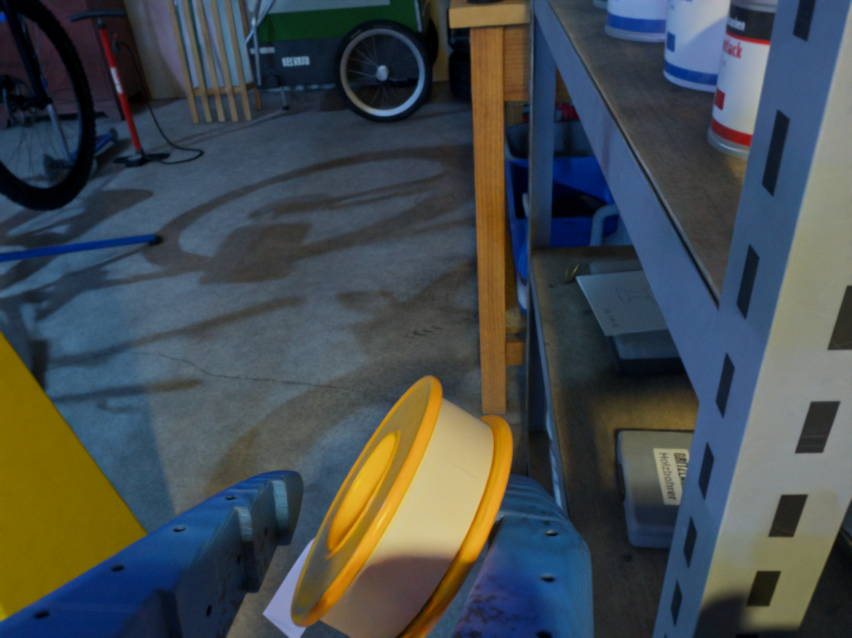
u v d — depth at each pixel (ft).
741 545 0.747
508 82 3.911
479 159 4.121
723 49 1.088
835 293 0.567
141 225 8.748
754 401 0.636
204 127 12.165
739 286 0.661
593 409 2.666
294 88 13.863
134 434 5.353
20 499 2.900
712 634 0.841
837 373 0.612
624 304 2.982
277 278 7.294
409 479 0.278
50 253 7.554
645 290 3.064
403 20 10.847
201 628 0.276
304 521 4.498
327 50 11.144
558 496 3.829
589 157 6.159
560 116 8.699
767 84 0.583
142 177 10.245
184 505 4.693
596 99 1.490
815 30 0.496
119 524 3.469
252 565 0.324
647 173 1.085
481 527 0.281
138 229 8.650
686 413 2.607
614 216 5.117
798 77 0.525
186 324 6.659
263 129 11.788
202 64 13.345
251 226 8.460
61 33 7.644
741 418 0.665
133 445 5.246
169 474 4.955
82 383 5.973
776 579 0.773
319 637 3.797
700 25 1.348
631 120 1.291
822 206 0.526
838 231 0.536
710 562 0.769
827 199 0.523
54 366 6.226
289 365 5.965
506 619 0.232
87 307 7.086
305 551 0.427
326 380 5.746
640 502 2.143
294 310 6.723
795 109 0.532
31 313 7.072
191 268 7.640
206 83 13.513
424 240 7.779
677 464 2.262
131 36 13.352
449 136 10.729
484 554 4.176
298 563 0.429
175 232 8.486
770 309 0.590
